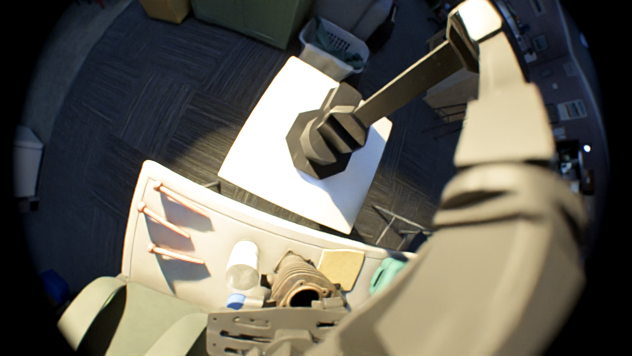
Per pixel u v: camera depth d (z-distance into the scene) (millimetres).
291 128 443
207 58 991
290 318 101
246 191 1059
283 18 818
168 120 905
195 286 318
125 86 770
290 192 443
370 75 1411
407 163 1489
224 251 352
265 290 374
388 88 227
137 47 782
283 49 1169
